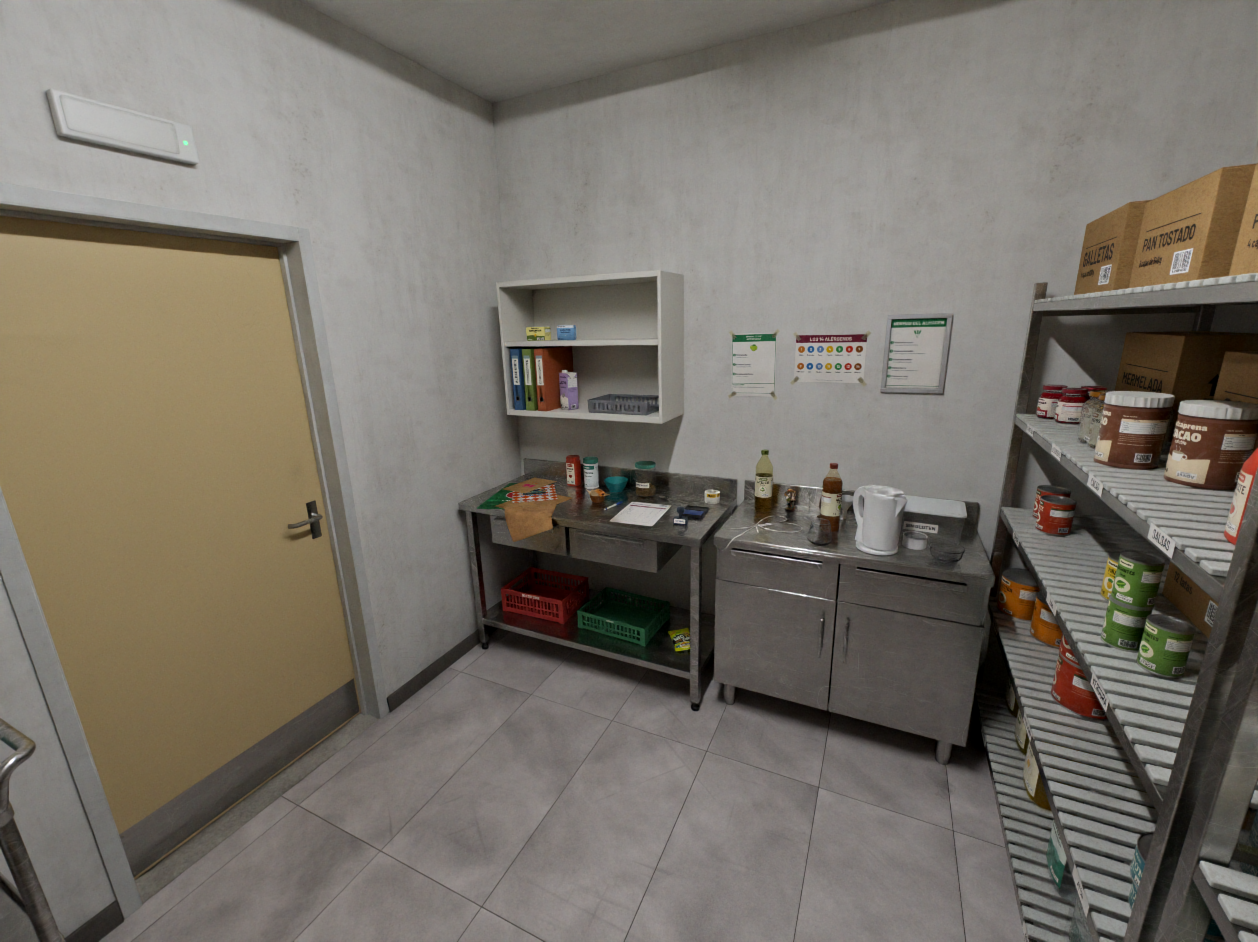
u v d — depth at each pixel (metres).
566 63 2.431
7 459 1.452
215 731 1.984
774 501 2.668
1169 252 1.235
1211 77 1.727
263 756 2.153
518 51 2.314
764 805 2.017
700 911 1.660
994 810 1.970
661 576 3.090
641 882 1.751
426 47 2.259
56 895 1.537
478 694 2.675
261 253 1.982
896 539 2.029
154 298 1.708
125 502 1.688
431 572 2.741
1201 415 1.137
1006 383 2.159
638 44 2.284
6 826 0.998
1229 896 0.713
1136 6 1.760
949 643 1.997
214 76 1.708
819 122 2.220
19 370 1.457
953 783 2.088
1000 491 2.259
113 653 1.694
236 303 1.922
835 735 2.346
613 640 2.746
